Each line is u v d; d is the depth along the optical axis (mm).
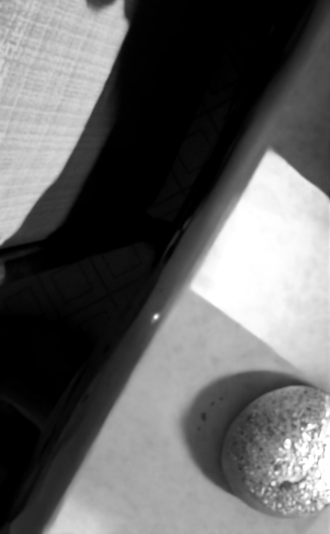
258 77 776
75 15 457
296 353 533
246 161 523
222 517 547
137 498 544
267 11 1213
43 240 599
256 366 534
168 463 541
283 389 523
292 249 524
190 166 1241
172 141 735
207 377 534
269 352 533
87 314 1266
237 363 533
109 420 536
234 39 1218
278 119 514
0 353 1070
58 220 576
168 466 541
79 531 546
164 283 547
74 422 619
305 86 511
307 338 532
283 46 771
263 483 509
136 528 547
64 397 1078
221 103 1230
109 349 1275
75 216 602
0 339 1126
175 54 635
